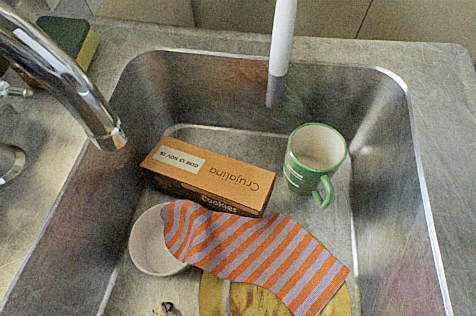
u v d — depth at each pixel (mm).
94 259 378
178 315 389
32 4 424
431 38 1161
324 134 440
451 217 290
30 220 298
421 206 304
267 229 425
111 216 404
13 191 314
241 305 397
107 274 411
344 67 397
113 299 410
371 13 1105
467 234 282
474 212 292
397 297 323
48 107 367
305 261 414
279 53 353
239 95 469
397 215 343
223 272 401
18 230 294
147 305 405
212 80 451
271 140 529
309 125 428
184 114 530
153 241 436
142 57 421
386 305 341
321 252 414
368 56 398
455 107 353
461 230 284
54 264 314
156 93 475
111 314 401
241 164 445
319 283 400
